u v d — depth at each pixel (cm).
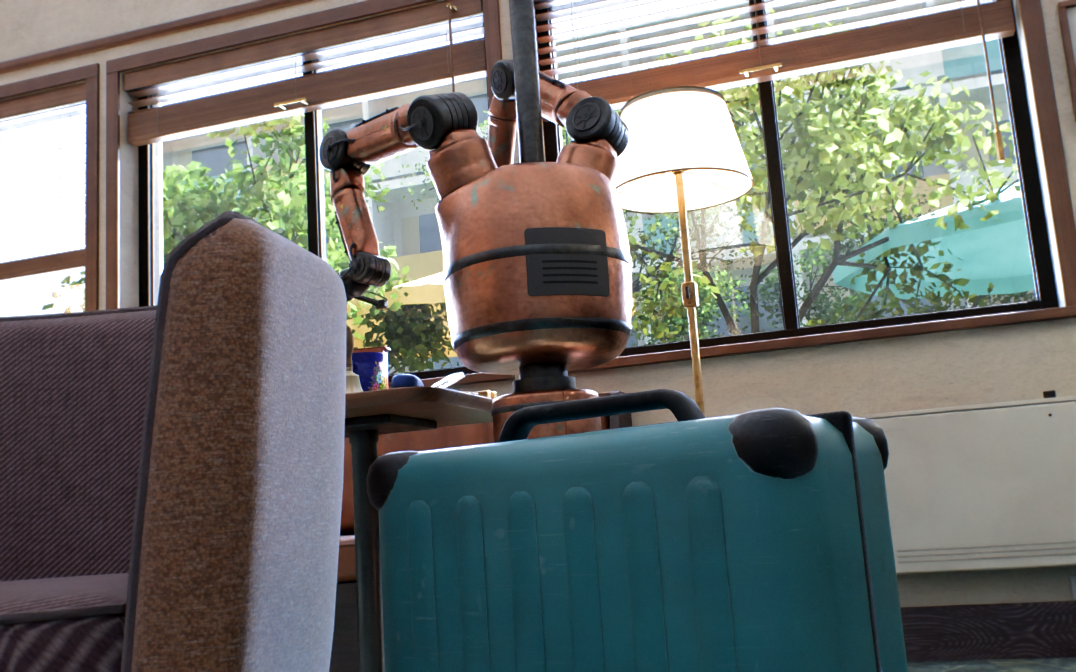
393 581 80.1
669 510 68.1
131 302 391.6
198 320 75.8
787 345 306.7
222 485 73.8
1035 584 281.0
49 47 413.2
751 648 64.1
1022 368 289.3
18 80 415.8
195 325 75.8
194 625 72.3
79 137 410.0
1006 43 312.2
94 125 399.1
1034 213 303.3
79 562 115.5
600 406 78.7
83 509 116.9
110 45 401.8
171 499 73.8
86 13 409.8
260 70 389.1
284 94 379.1
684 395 76.6
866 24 322.1
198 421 74.6
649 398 76.6
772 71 324.7
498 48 350.9
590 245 197.4
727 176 302.8
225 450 74.2
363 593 234.7
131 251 394.9
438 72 360.8
